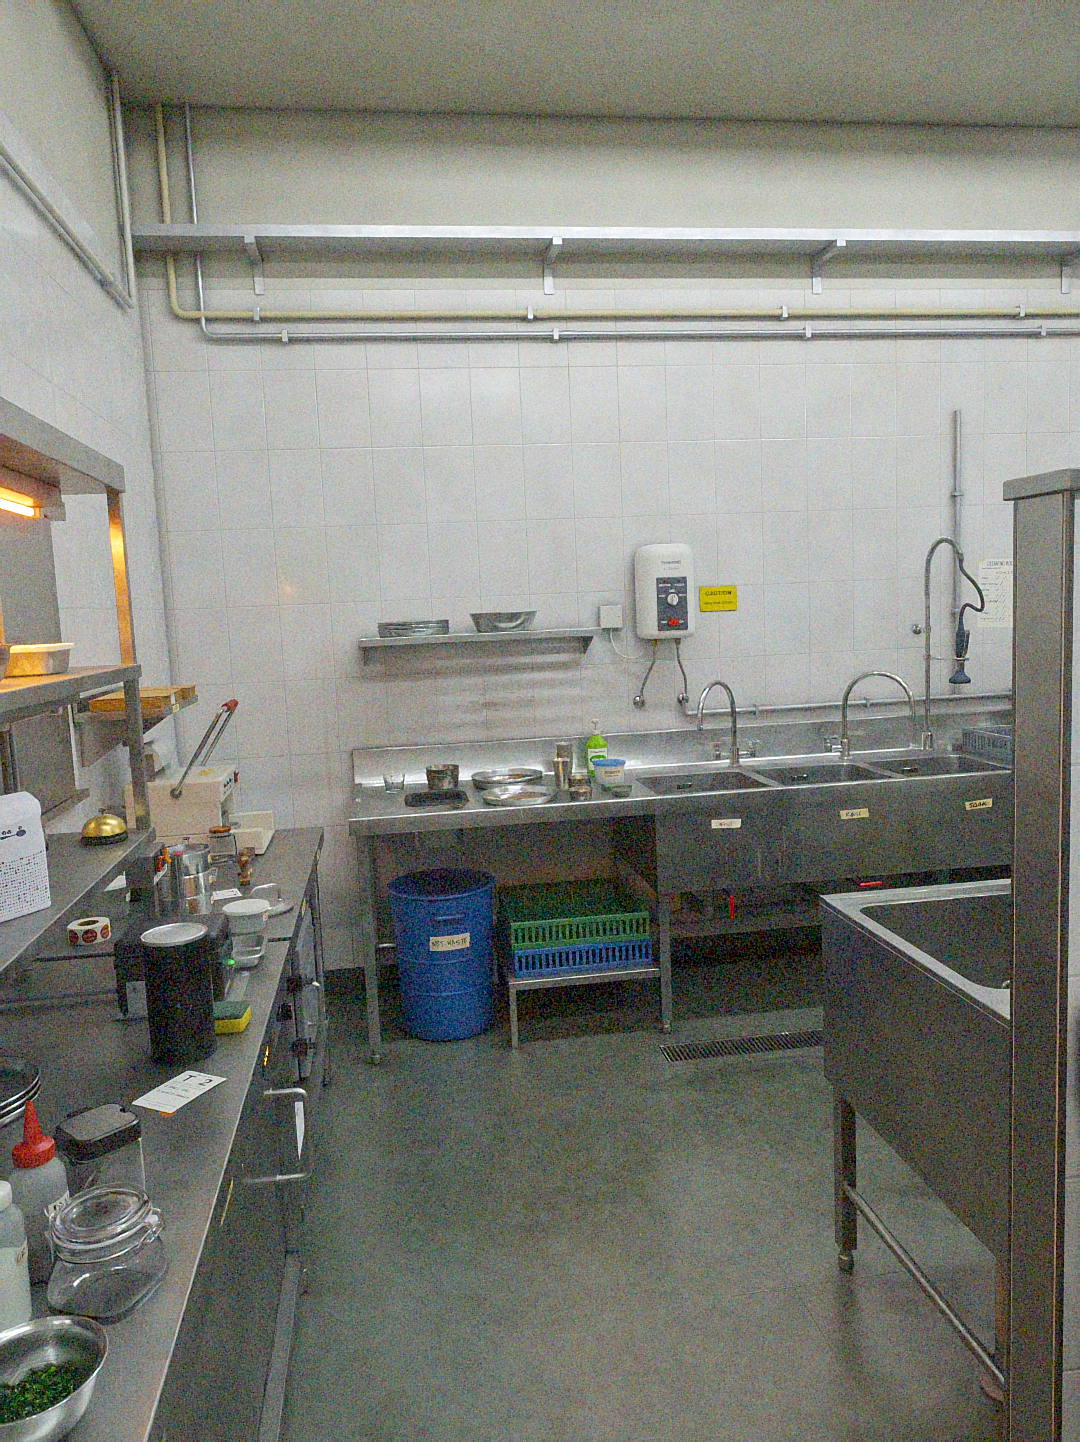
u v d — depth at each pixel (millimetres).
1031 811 1461
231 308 3857
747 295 4136
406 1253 2462
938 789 3669
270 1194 2026
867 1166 2747
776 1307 2218
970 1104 1722
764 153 4087
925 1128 1879
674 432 4150
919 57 3639
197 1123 1399
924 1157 1889
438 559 4065
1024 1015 1507
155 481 3881
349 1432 1930
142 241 3647
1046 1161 1475
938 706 4441
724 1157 2823
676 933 4374
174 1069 1571
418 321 3960
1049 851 1426
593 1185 2715
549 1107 3149
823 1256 2382
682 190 4055
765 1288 2280
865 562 4325
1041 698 1424
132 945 1789
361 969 4191
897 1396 1958
